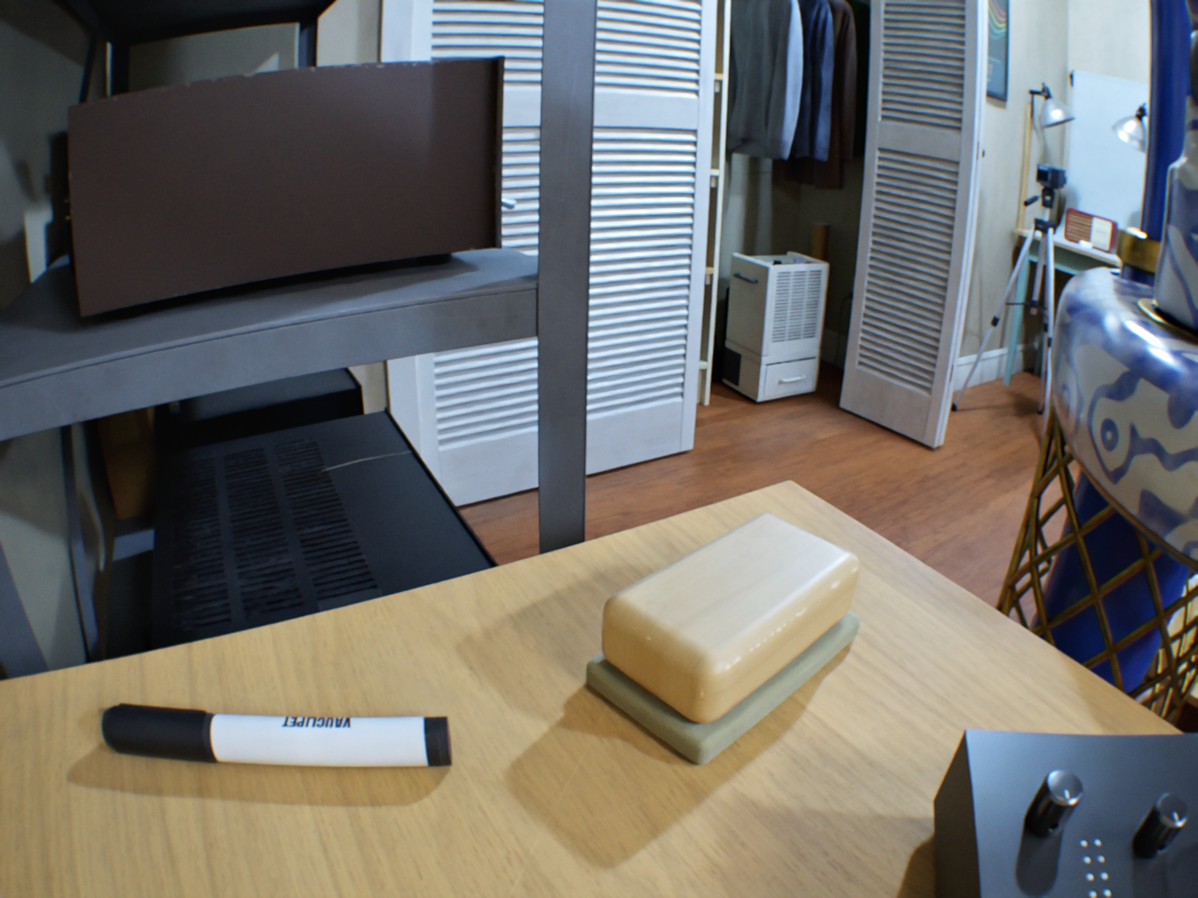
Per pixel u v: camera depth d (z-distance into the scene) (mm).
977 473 2343
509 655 291
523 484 2130
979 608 319
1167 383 295
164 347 357
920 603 325
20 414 315
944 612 317
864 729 253
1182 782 154
